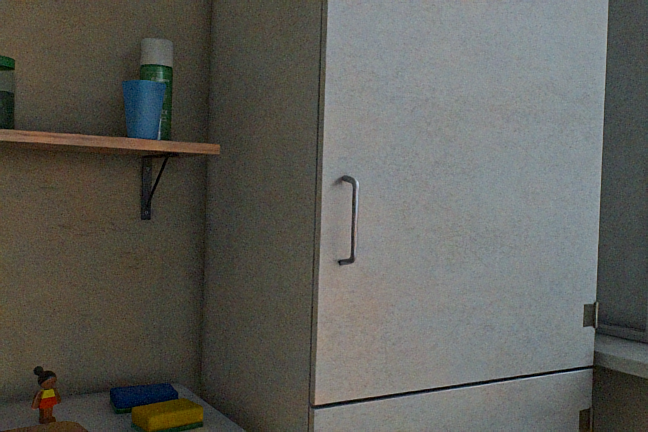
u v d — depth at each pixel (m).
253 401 1.230
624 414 1.441
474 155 1.200
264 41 1.216
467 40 1.182
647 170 1.512
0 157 1.239
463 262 1.196
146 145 1.166
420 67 1.133
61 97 1.288
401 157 1.120
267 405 1.183
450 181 1.175
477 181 1.206
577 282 1.347
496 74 1.219
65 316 1.305
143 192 1.363
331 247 1.059
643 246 1.517
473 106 1.195
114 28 1.332
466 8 1.179
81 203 1.313
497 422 1.251
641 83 1.527
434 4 1.143
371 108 1.087
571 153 1.325
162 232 1.395
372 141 1.090
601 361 1.373
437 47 1.150
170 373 1.414
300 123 1.101
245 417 1.257
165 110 1.278
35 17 1.260
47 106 1.276
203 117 1.430
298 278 1.099
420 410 1.159
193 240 1.428
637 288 1.527
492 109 1.217
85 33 1.305
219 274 1.370
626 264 1.552
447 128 1.167
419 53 1.131
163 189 1.392
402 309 1.133
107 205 1.337
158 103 1.211
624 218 1.558
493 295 1.235
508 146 1.240
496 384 1.247
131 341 1.371
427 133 1.146
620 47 1.573
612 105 1.589
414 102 1.130
